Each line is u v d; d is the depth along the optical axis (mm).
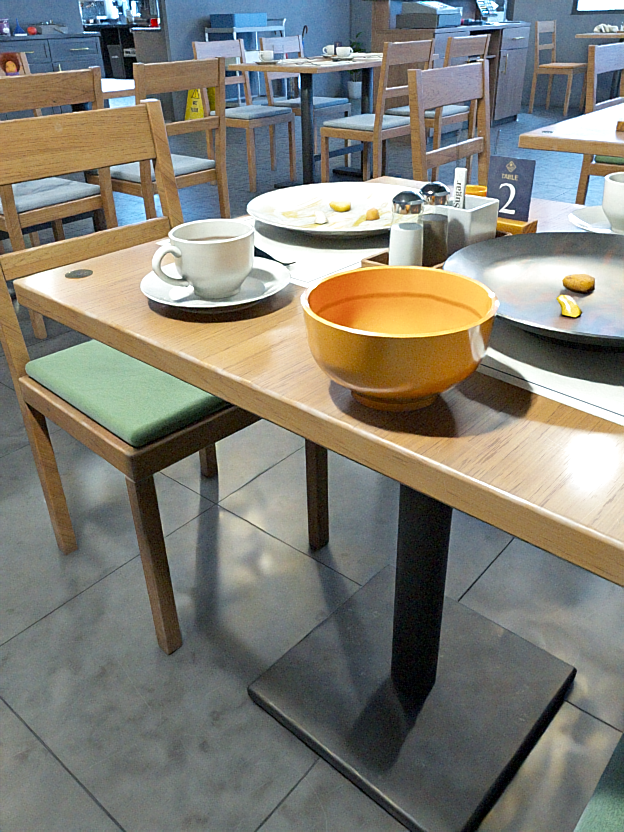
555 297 642
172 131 2653
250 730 1108
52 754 1081
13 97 2127
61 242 1266
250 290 713
